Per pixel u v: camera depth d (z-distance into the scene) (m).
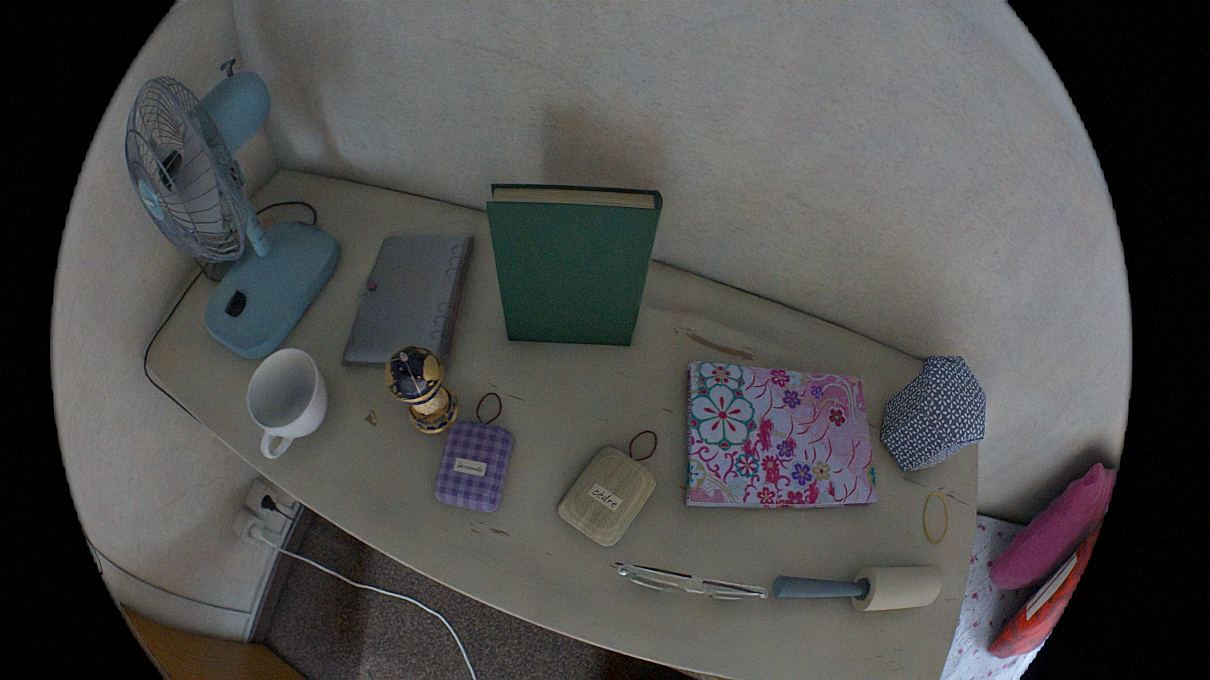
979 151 0.292
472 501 0.411
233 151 0.362
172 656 0.350
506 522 0.421
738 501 0.421
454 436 0.440
